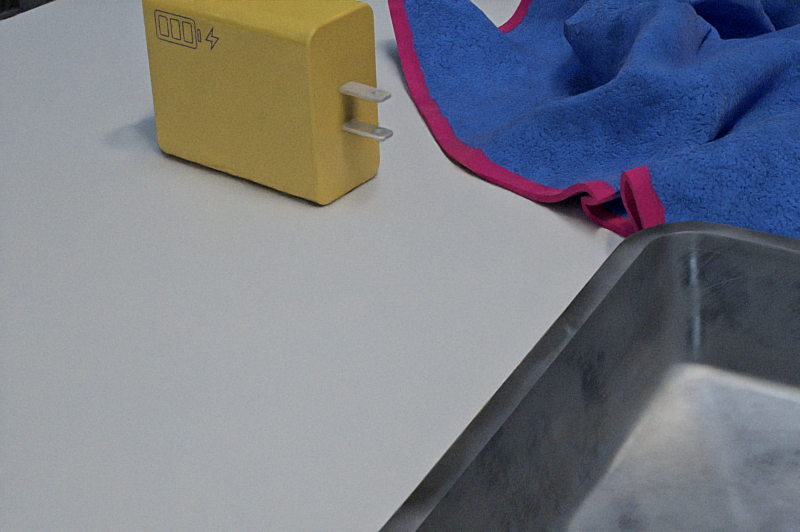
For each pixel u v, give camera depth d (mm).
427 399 419
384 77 598
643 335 404
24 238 502
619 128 507
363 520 377
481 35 591
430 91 578
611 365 387
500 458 339
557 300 458
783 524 365
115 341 448
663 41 513
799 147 472
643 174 466
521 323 448
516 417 344
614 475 383
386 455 399
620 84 503
